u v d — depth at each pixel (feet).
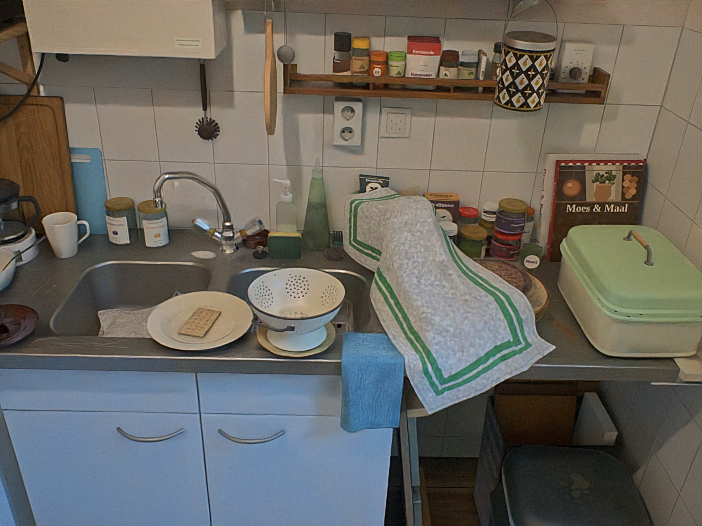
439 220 5.380
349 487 5.225
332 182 5.900
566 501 5.095
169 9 4.540
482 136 5.707
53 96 5.449
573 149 5.779
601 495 5.160
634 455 5.913
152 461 5.049
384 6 5.170
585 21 5.249
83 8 4.529
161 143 5.695
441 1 5.158
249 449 5.002
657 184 5.623
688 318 4.378
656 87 5.516
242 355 4.461
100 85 5.429
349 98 5.490
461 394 4.557
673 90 5.399
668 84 5.482
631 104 5.587
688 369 4.514
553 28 5.267
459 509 6.967
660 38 5.318
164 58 5.329
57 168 5.641
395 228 4.965
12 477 5.168
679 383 4.589
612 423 6.031
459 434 7.457
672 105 5.408
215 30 4.685
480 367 4.474
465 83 5.202
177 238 6.005
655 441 5.547
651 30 5.285
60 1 4.504
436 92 5.239
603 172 5.624
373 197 5.537
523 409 6.469
